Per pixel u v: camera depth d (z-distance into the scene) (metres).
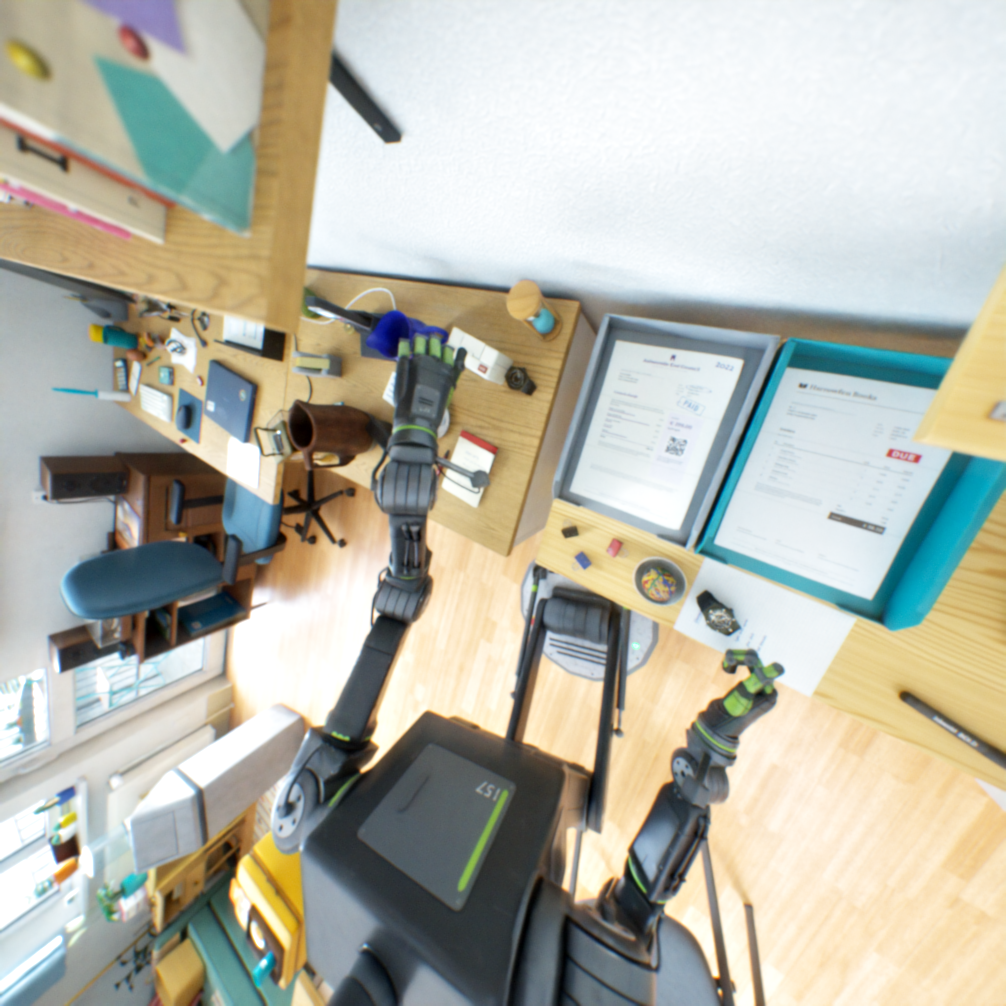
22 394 1.541
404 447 0.400
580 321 0.664
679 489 0.562
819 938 1.119
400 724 1.983
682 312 0.567
